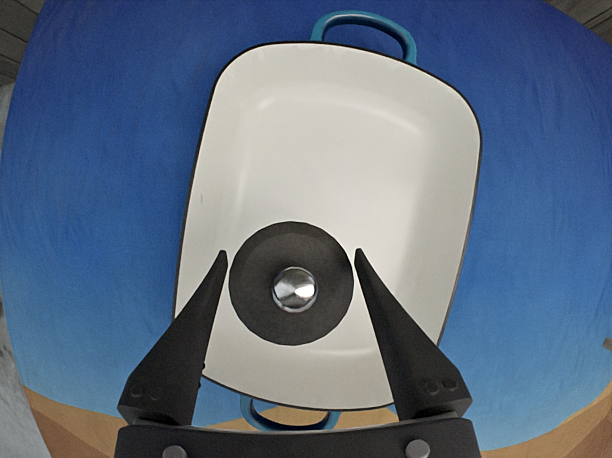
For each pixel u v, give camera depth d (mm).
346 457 54
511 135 308
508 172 312
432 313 265
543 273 321
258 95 294
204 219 269
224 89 246
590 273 321
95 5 294
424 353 89
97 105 307
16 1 484
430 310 269
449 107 253
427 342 93
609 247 318
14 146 310
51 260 323
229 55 303
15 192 316
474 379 332
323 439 59
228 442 57
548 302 324
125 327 328
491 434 341
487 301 324
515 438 343
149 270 322
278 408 335
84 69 303
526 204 314
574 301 324
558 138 307
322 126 304
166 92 307
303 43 229
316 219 311
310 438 59
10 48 770
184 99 308
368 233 312
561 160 309
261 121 304
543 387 335
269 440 58
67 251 322
